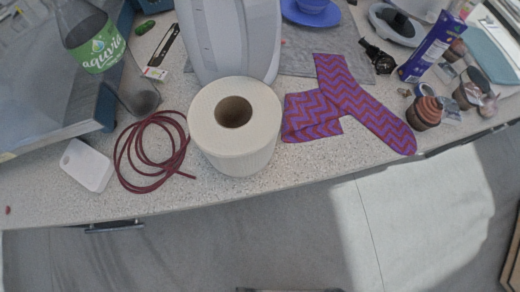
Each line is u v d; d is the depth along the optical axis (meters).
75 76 0.264
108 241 1.054
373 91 0.341
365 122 0.314
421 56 0.285
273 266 1.015
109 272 0.983
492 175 1.136
